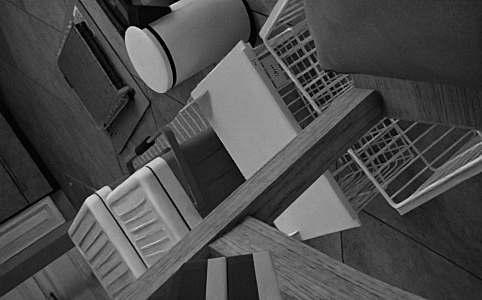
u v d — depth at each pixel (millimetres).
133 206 1880
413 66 522
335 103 698
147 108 2378
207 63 1567
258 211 616
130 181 1789
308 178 649
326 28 581
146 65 1527
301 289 505
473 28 440
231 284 92
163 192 1738
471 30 442
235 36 1579
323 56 622
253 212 612
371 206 1606
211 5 1540
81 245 2586
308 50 1487
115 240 2172
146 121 2458
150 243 1943
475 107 598
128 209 1933
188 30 1497
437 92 624
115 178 3122
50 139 3686
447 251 1470
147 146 1921
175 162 1774
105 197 2200
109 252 2288
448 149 1213
